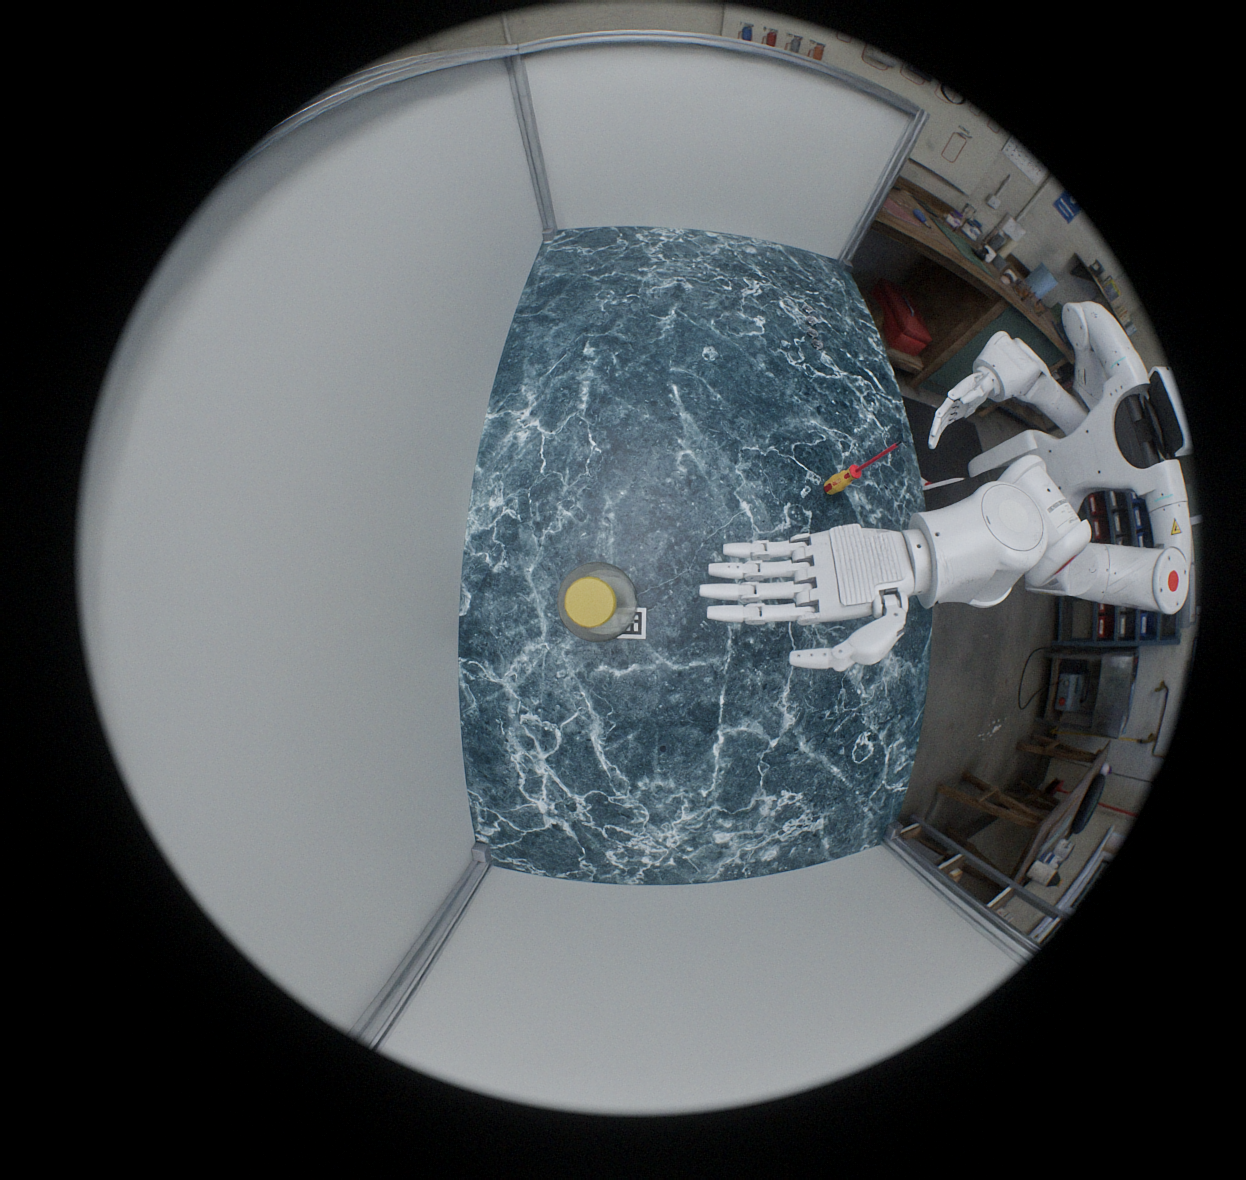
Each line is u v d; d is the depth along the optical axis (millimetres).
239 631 125
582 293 586
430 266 280
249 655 131
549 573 507
